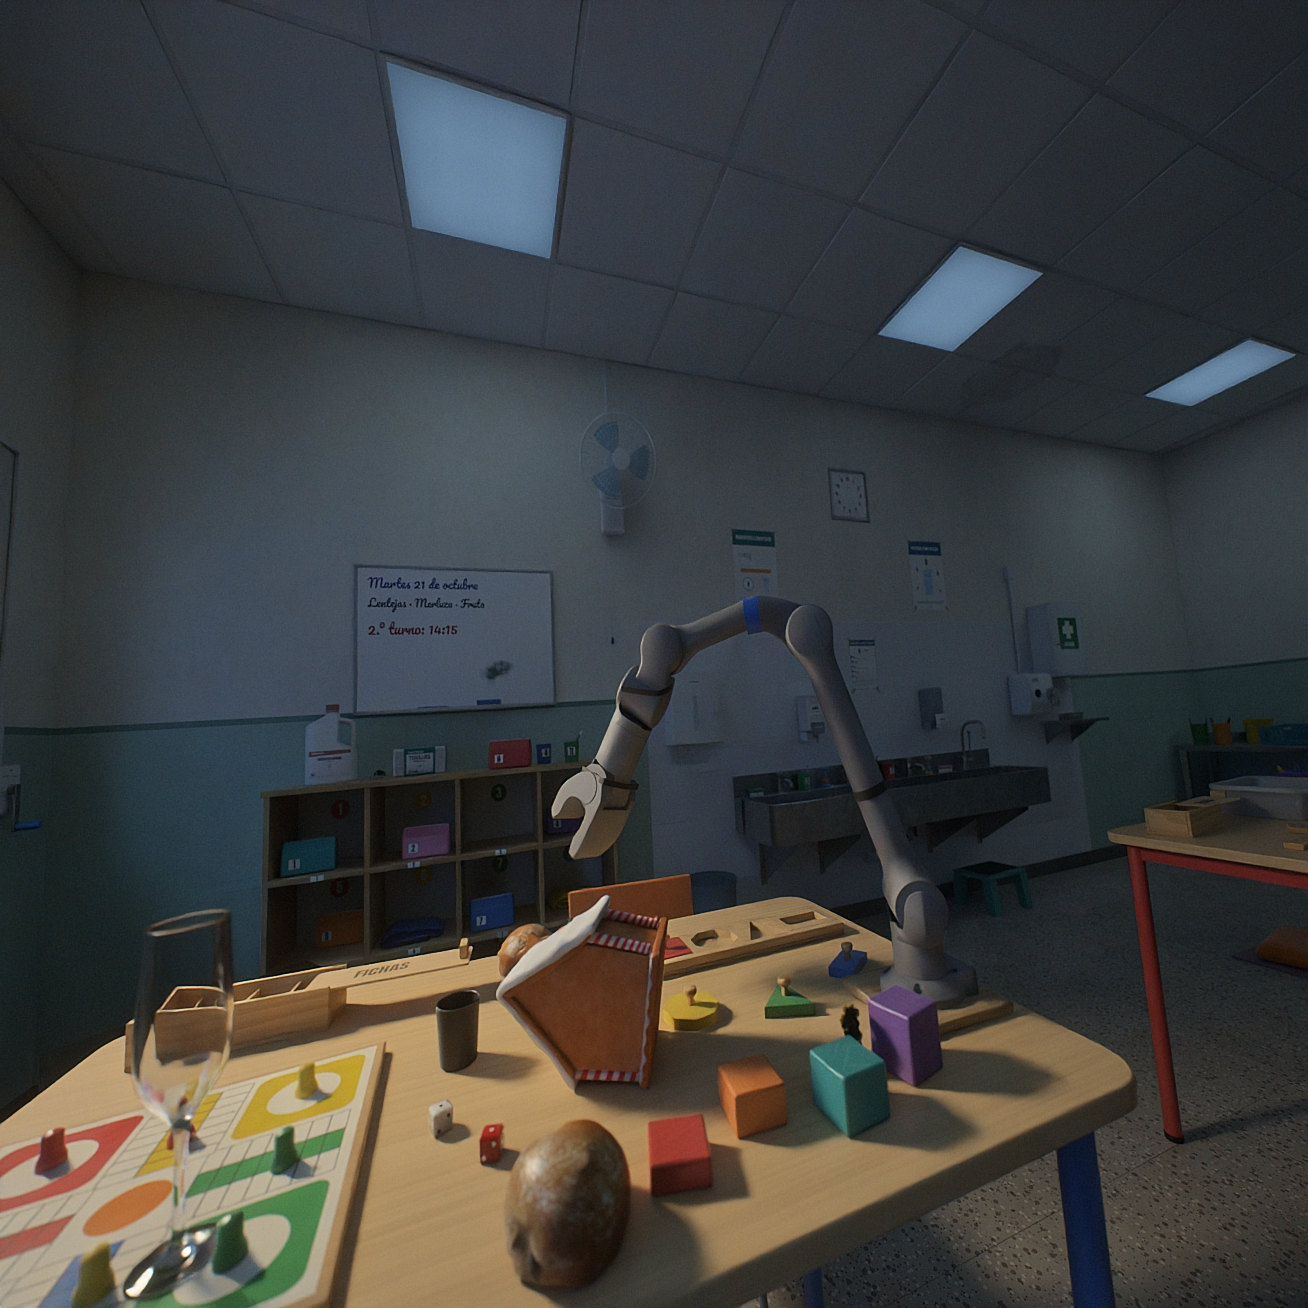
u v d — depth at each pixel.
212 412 2.361
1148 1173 1.344
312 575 2.423
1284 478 4.053
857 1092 0.496
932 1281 1.128
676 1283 0.372
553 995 0.596
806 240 2.379
